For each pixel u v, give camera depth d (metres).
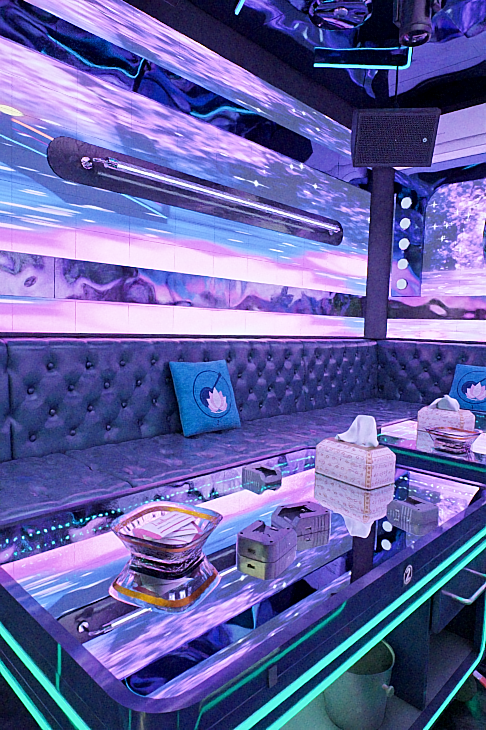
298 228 3.779
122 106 2.651
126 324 2.779
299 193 3.785
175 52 2.867
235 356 3.200
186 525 0.957
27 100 2.297
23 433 2.223
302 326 3.945
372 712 1.062
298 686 0.713
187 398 2.730
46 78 2.351
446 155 4.056
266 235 3.555
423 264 4.361
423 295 4.371
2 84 2.214
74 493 1.746
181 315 3.056
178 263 3.007
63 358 2.361
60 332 2.505
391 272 4.575
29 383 2.249
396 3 2.454
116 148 2.646
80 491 1.767
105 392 2.527
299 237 3.828
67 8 2.395
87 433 2.446
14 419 2.210
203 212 3.091
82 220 2.541
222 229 3.244
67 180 2.458
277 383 3.497
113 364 2.554
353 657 0.825
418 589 0.998
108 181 2.607
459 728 1.292
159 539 0.922
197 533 0.965
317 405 3.841
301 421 3.238
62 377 2.357
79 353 2.418
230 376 3.161
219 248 3.238
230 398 2.931
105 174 2.591
